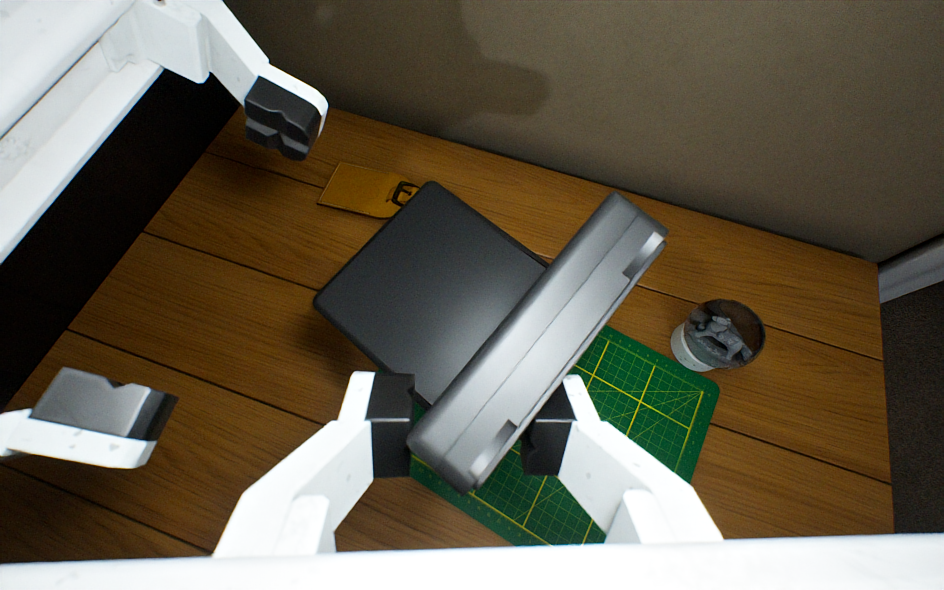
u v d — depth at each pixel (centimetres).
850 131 35.6
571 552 5.5
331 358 40.0
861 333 42.7
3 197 9.3
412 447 7.6
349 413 8.3
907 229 42.7
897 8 27.4
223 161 49.0
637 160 46.3
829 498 36.4
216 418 37.6
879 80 31.4
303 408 38.1
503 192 48.4
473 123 49.5
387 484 35.8
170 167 52.5
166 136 50.6
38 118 9.5
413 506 35.2
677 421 38.4
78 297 46.5
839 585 5.3
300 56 49.0
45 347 44.2
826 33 29.9
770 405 39.5
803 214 45.4
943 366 118.1
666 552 5.5
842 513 35.9
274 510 6.3
